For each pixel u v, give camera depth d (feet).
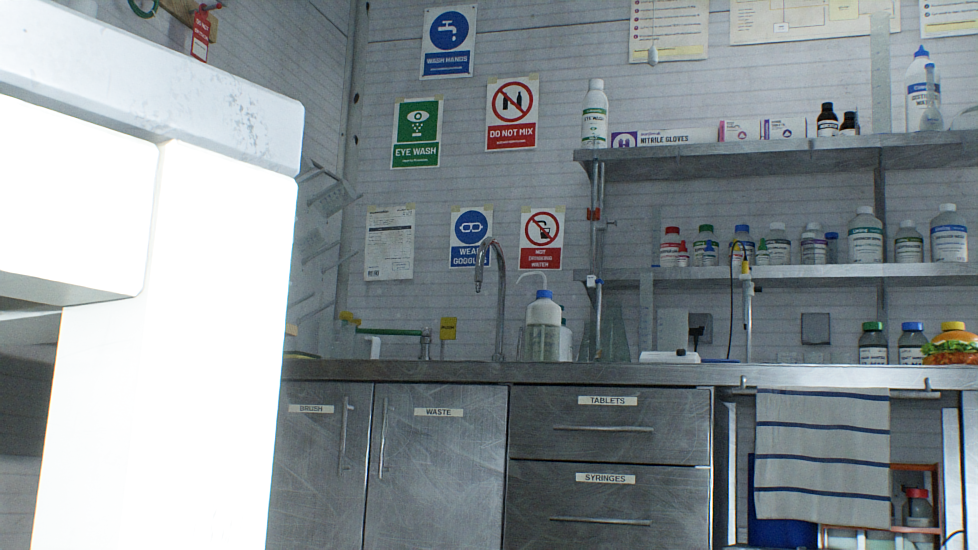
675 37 9.512
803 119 8.336
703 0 9.505
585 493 7.103
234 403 0.646
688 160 8.690
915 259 8.183
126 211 0.607
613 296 9.208
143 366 0.605
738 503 8.540
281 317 0.680
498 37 10.072
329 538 7.588
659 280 8.690
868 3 9.047
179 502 0.611
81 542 0.608
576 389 7.270
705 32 9.436
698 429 6.967
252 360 0.660
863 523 6.395
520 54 9.965
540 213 9.552
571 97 9.717
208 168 0.647
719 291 8.940
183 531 0.611
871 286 8.499
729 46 9.361
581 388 7.260
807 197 8.881
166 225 0.622
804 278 8.337
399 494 7.498
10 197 0.555
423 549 7.361
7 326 0.766
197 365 0.628
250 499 0.649
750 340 8.012
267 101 0.687
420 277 9.799
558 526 7.112
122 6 7.160
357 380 7.976
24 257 0.558
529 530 7.166
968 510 6.459
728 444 8.373
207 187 0.645
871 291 8.570
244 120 0.672
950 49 8.779
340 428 7.594
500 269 9.229
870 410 6.502
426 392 7.596
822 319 8.460
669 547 6.867
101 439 0.615
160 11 7.559
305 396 7.879
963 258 8.046
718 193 9.117
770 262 8.478
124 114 0.608
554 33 9.903
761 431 6.650
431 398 7.575
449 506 7.369
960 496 7.854
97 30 0.597
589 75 9.708
